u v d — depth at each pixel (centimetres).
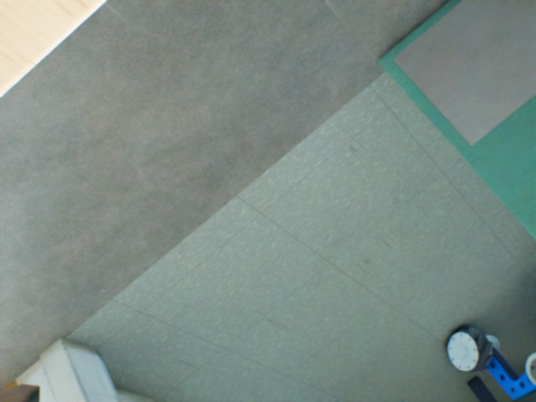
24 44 22.6
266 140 147.8
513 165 125.9
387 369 239.8
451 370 262.3
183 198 148.7
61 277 148.8
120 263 153.5
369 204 176.4
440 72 137.6
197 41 125.3
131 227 147.9
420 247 199.0
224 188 151.8
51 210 136.2
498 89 131.5
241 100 138.1
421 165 175.0
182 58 126.3
